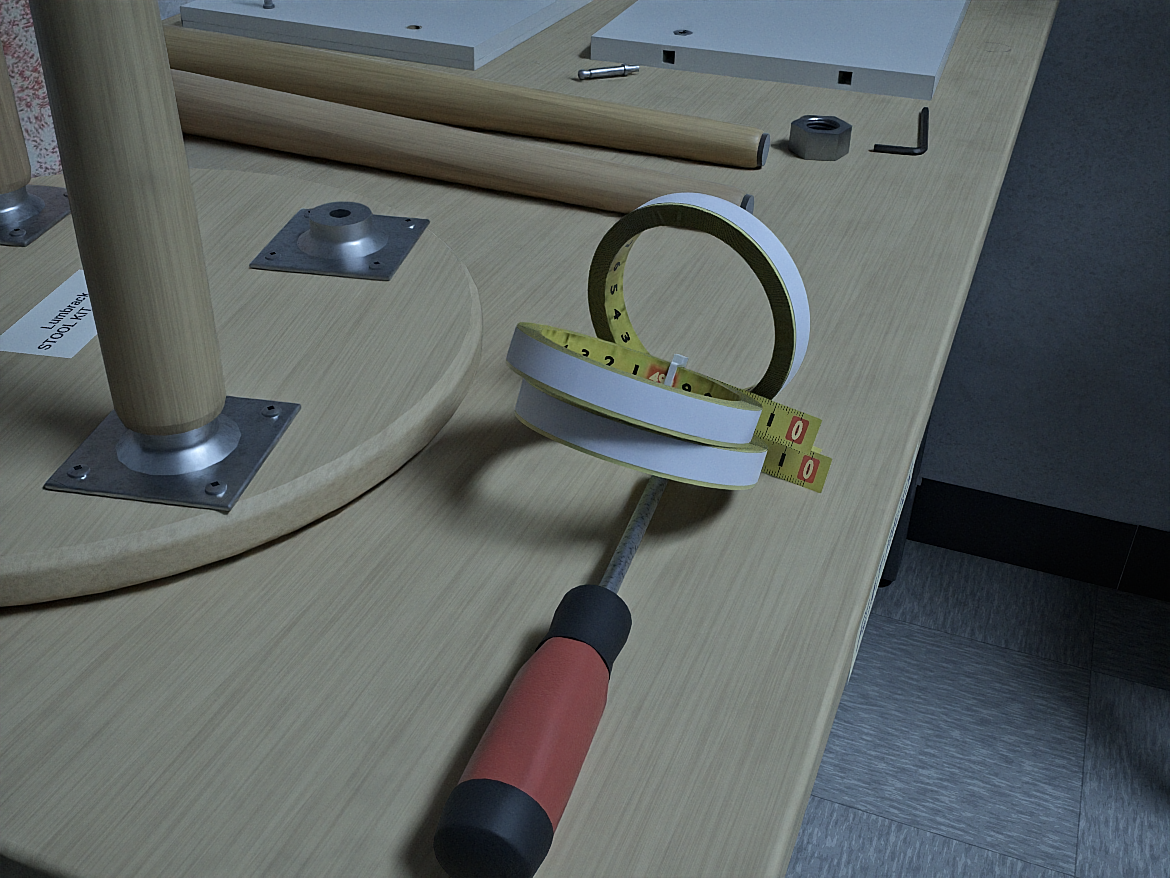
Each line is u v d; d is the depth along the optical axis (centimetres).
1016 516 154.2
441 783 32.1
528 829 28.4
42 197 57.8
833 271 58.1
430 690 34.8
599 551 40.2
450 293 50.7
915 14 91.4
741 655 36.2
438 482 43.3
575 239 60.7
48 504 38.2
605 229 61.8
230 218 56.7
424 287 51.1
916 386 49.4
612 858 30.2
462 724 33.8
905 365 50.8
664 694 34.9
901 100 79.6
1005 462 151.3
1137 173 128.7
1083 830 123.0
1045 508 152.2
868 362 50.9
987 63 86.8
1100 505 149.4
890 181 67.8
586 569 39.4
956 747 131.9
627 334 47.4
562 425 38.3
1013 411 147.5
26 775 32.1
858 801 125.6
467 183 65.8
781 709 34.4
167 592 38.2
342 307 49.5
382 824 30.9
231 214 57.1
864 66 80.3
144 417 38.3
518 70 83.7
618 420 37.5
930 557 159.1
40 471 39.7
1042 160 131.7
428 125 65.9
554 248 59.8
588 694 32.1
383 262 52.5
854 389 49.1
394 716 34.0
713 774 32.4
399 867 29.9
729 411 37.7
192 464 39.5
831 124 71.2
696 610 37.9
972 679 140.6
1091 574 154.4
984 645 145.3
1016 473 151.5
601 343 43.8
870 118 76.6
